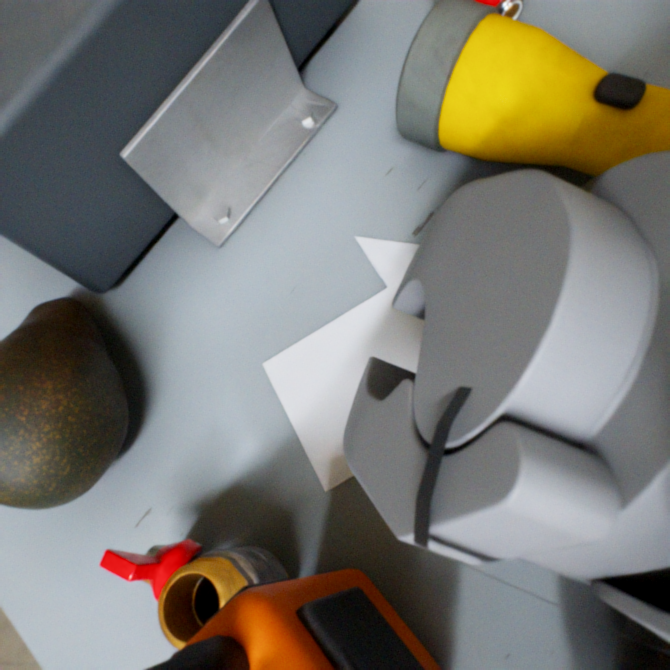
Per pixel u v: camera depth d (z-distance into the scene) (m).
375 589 0.211
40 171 0.229
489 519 0.067
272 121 0.304
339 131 0.295
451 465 0.077
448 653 0.208
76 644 0.249
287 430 0.252
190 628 0.188
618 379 0.069
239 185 0.299
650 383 0.066
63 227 0.251
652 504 0.062
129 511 0.262
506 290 0.082
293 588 0.144
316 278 0.272
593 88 0.213
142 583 0.249
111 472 0.271
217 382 0.270
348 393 0.248
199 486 0.256
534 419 0.071
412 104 0.236
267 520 0.242
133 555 0.202
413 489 0.086
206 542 0.247
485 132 0.229
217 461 0.257
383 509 0.094
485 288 0.089
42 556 0.267
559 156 0.228
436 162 0.273
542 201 0.082
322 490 0.239
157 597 0.205
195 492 0.255
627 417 0.068
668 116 0.204
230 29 0.254
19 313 0.319
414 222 0.266
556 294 0.068
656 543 0.066
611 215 0.079
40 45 0.214
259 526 0.242
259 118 0.295
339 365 0.253
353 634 0.139
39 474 0.214
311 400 0.252
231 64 0.263
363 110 0.295
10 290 0.326
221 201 0.299
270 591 0.131
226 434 0.260
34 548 0.270
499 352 0.076
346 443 0.134
